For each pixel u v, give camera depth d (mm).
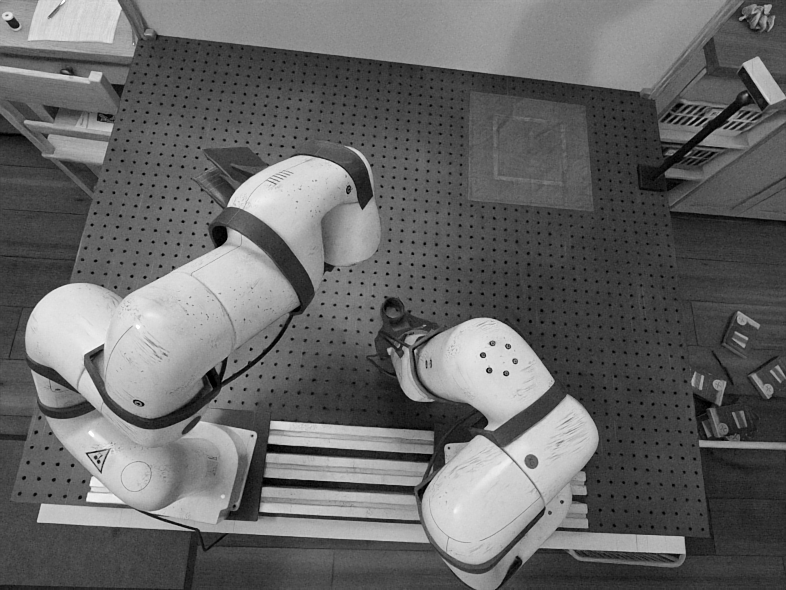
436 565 1620
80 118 1485
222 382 396
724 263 2073
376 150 1017
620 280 979
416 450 805
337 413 850
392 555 1617
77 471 784
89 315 373
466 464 375
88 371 352
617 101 1116
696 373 1867
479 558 356
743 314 1984
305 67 1063
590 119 1093
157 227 921
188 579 1537
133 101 998
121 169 950
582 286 967
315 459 786
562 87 1120
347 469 793
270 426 795
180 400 350
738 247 2104
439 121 1053
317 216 389
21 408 1644
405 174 1006
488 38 1009
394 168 1017
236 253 364
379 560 1609
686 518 852
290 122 1017
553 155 1053
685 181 1904
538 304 947
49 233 1836
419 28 995
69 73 1272
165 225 924
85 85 1123
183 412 357
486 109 1073
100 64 1272
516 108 1082
